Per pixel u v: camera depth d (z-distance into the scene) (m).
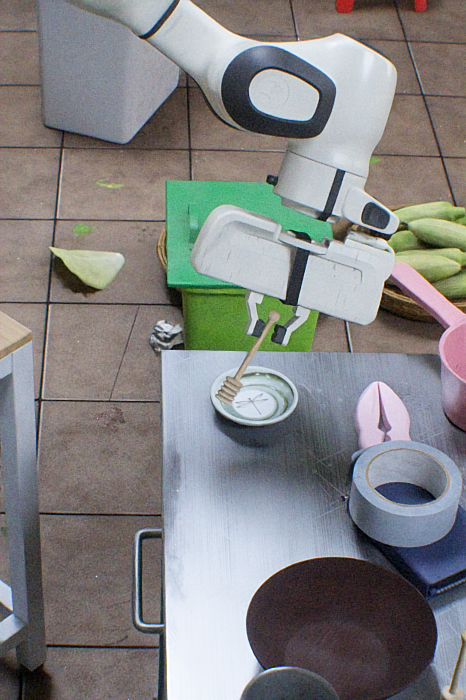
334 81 1.509
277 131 1.507
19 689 2.338
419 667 1.376
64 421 2.828
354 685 1.399
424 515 1.483
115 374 2.941
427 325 3.110
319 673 1.409
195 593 1.483
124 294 3.137
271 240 1.558
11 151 3.544
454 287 3.140
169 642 1.433
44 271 3.184
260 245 1.560
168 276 2.501
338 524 1.567
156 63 3.596
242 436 1.663
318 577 1.461
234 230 1.550
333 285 1.578
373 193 3.481
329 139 1.522
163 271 3.205
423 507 1.492
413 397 1.728
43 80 3.545
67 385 2.908
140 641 2.429
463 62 4.012
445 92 3.875
